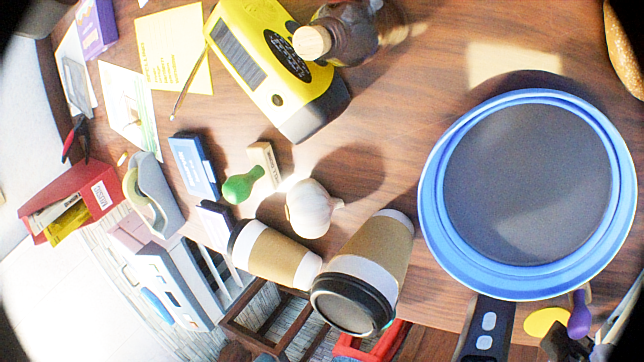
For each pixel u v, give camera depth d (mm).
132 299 970
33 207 518
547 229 196
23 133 552
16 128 525
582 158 156
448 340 1081
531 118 168
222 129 337
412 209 265
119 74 401
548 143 168
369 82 223
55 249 682
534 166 181
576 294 182
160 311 819
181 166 391
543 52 143
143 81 372
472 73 179
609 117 131
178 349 1186
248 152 303
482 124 192
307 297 1657
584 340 185
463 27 166
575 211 175
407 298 332
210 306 866
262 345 1227
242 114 308
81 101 534
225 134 339
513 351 933
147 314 1034
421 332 1142
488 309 246
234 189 270
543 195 185
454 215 242
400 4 178
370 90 227
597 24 107
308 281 331
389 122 233
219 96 312
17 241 552
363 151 259
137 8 304
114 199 640
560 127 158
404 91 213
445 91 197
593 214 166
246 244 343
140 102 404
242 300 1476
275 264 334
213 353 1402
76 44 451
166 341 1123
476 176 213
